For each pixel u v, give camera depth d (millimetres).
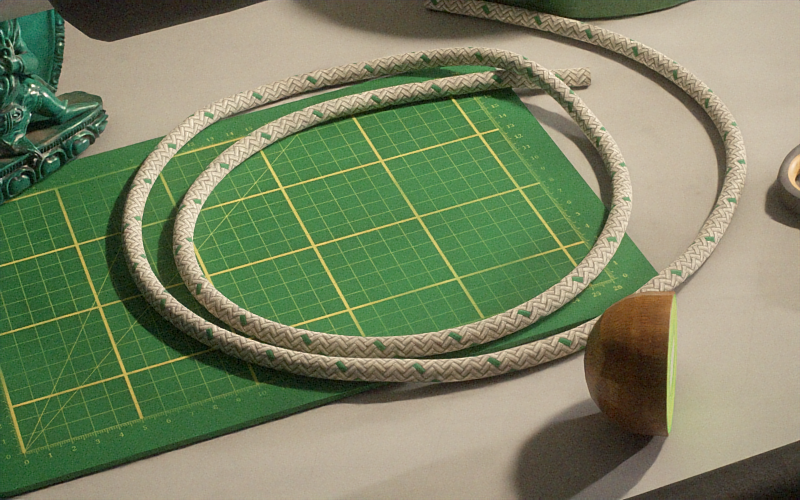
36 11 137
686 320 789
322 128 923
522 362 768
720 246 827
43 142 901
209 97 962
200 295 814
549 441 739
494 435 744
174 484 737
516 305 802
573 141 902
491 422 750
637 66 951
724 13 985
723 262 818
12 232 877
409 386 772
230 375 782
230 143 920
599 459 728
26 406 777
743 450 724
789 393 748
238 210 875
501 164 886
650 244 833
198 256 849
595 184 873
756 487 601
